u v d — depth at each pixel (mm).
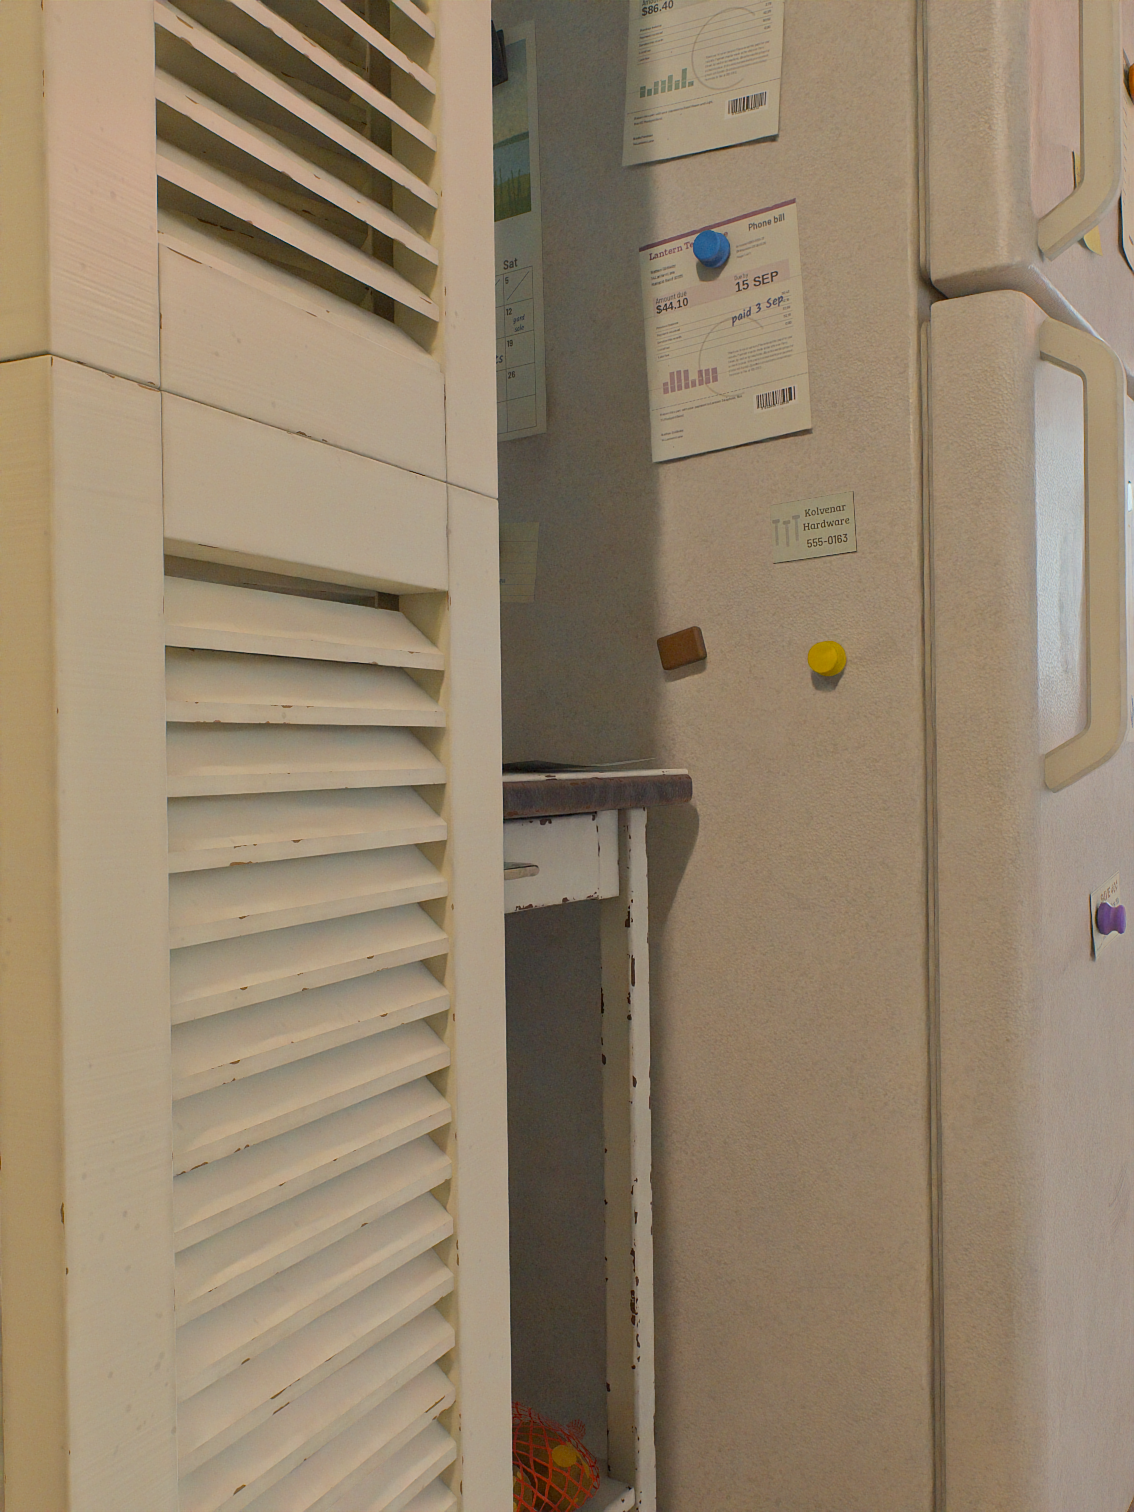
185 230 513
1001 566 1100
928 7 1126
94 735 448
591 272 1297
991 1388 1111
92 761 447
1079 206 1104
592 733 1302
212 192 507
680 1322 1260
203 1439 497
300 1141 564
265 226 535
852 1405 1174
